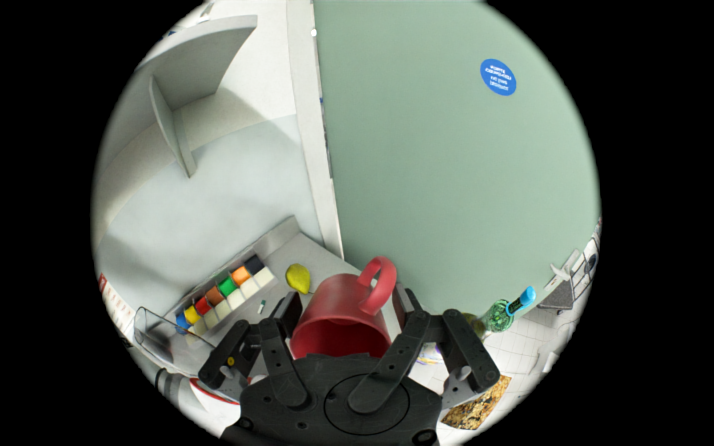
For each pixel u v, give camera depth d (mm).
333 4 163
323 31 261
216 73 120
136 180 116
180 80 68
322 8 184
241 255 410
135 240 130
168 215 218
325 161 565
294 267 395
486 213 310
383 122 377
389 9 133
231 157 319
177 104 128
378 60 269
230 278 363
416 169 395
